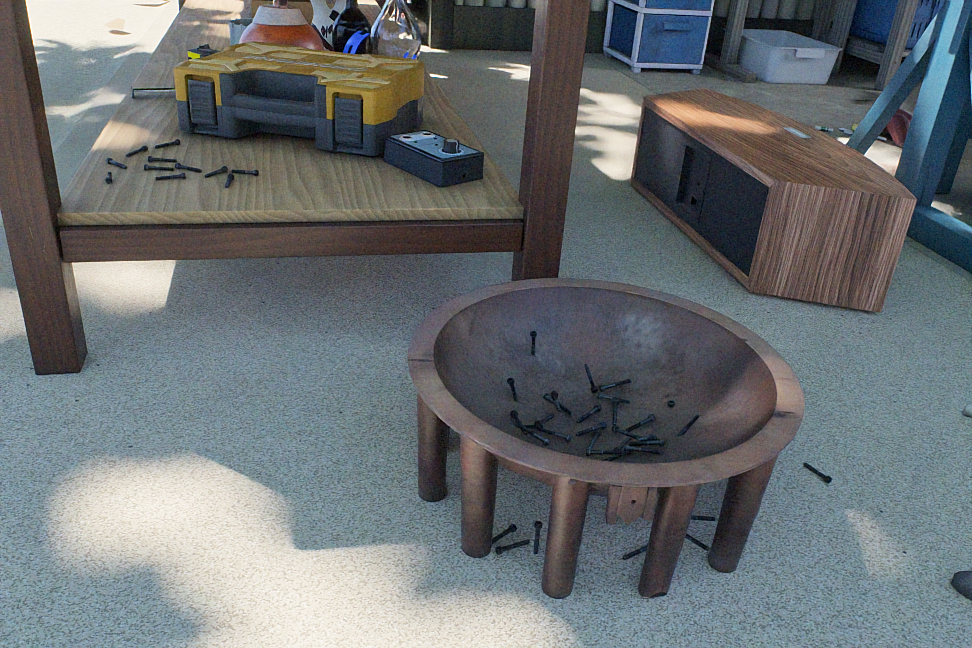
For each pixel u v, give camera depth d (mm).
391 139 1297
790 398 882
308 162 1296
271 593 813
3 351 1167
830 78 3454
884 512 987
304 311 1333
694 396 988
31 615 771
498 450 768
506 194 1227
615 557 890
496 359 1017
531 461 756
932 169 1797
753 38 3592
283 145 1366
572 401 1017
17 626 759
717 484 1013
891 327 1428
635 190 1989
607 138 2387
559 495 770
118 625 768
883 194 1369
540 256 1200
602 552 895
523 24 3477
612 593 844
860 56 3403
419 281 1461
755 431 841
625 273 1553
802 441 1106
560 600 831
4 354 1161
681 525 785
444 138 1319
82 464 965
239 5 2658
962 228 1721
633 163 1976
